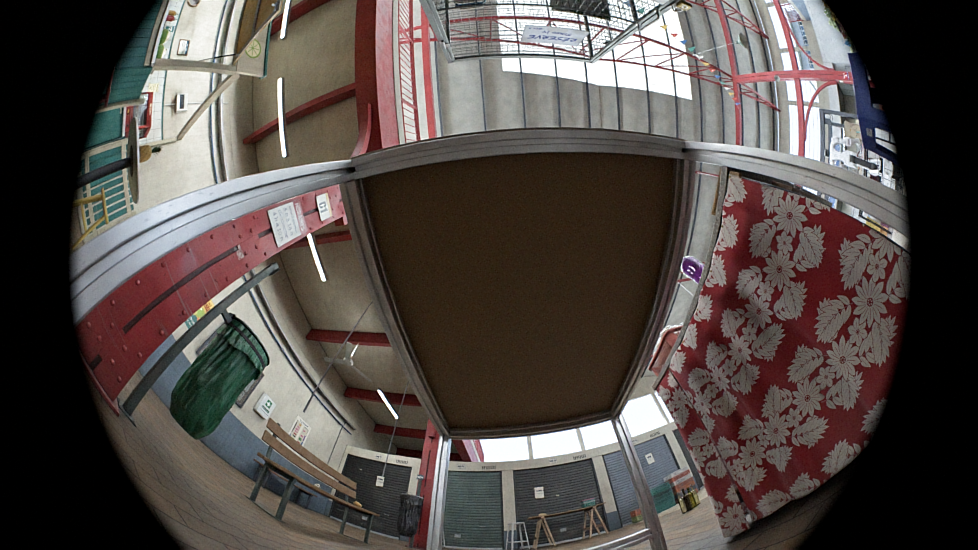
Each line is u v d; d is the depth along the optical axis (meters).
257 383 2.636
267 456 0.906
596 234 0.534
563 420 0.886
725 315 0.479
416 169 0.470
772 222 0.298
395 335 0.603
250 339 0.809
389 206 0.502
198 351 1.522
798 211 0.210
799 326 0.203
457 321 0.636
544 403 0.823
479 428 0.902
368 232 0.489
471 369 0.722
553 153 0.458
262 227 0.952
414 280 0.581
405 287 0.590
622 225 0.524
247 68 1.050
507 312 0.624
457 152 0.417
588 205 0.505
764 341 0.314
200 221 0.109
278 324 3.507
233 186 0.150
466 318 0.631
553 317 0.634
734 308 0.446
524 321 0.638
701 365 0.573
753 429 0.266
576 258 0.560
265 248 0.978
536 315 0.630
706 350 0.548
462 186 0.488
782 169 0.154
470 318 0.631
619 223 0.522
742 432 0.301
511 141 0.418
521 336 0.661
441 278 0.579
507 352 0.688
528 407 0.832
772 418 0.208
